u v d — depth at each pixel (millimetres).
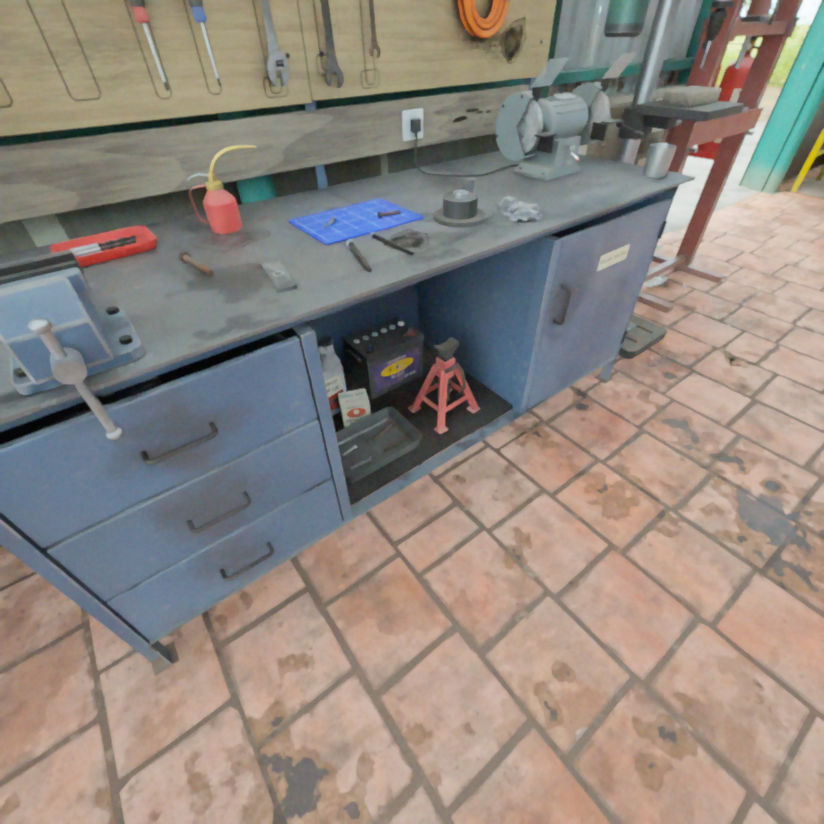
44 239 1142
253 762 964
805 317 2350
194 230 1109
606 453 1635
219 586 1065
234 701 1055
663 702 1037
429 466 1419
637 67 2171
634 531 1383
